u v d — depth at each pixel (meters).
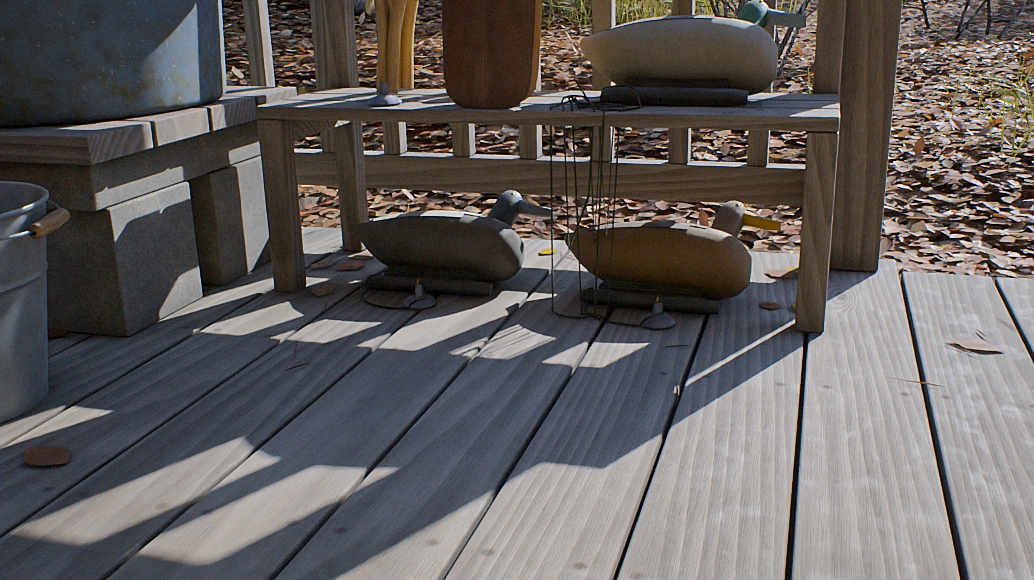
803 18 1.473
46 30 1.343
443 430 1.130
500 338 1.405
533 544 0.903
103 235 1.397
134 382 1.285
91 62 1.383
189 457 1.081
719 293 1.498
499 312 1.511
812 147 1.323
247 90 1.752
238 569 0.875
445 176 1.857
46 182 1.373
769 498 0.970
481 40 1.437
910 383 1.227
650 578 0.848
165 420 1.178
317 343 1.404
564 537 0.912
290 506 0.977
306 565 0.879
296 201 1.606
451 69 1.459
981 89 4.518
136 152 1.385
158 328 1.477
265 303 1.580
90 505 0.988
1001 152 3.338
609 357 1.328
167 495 1.003
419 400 1.210
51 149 1.310
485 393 1.225
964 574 0.856
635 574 0.855
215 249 1.649
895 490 0.981
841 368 1.276
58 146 1.305
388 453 1.081
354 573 0.866
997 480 0.994
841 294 1.558
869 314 1.468
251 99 1.652
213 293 1.632
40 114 1.372
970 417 1.131
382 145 3.775
